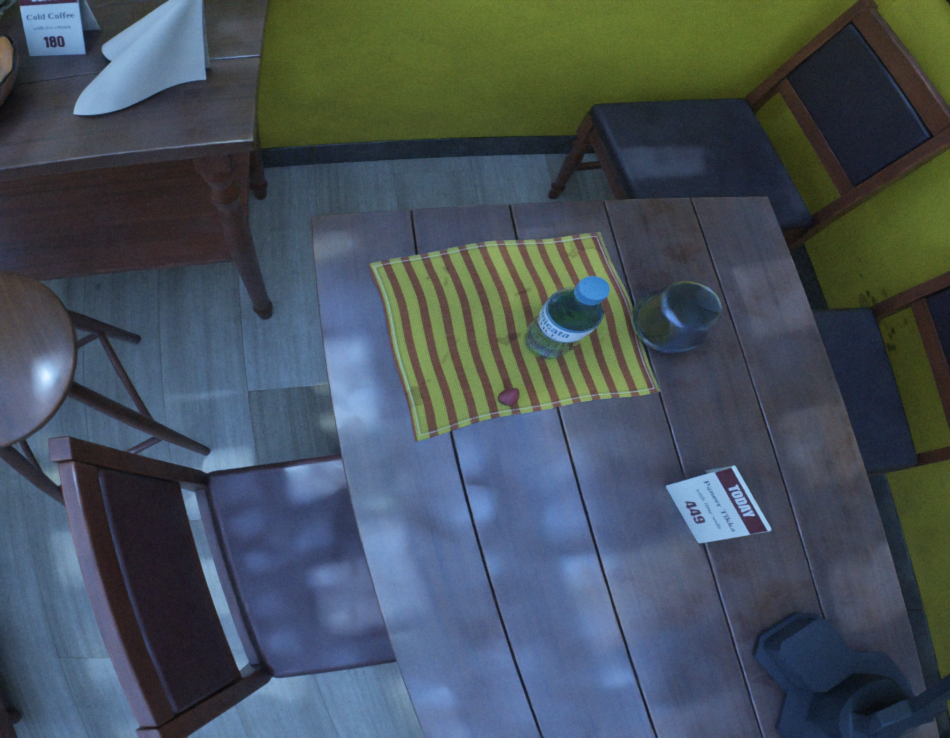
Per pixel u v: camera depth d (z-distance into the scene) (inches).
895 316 68.93
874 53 55.50
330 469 43.29
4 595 43.07
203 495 41.17
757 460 39.95
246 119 32.63
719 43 64.75
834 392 43.33
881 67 55.11
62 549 47.48
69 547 47.84
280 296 64.19
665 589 35.34
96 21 30.68
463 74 61.97
